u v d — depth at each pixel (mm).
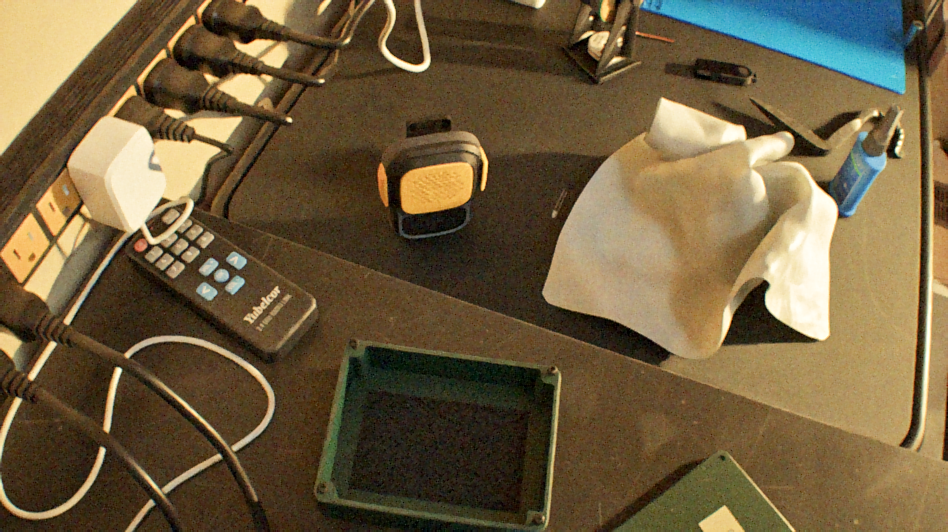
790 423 461
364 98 673
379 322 488
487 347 482
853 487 439
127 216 430
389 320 489
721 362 550
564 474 440
